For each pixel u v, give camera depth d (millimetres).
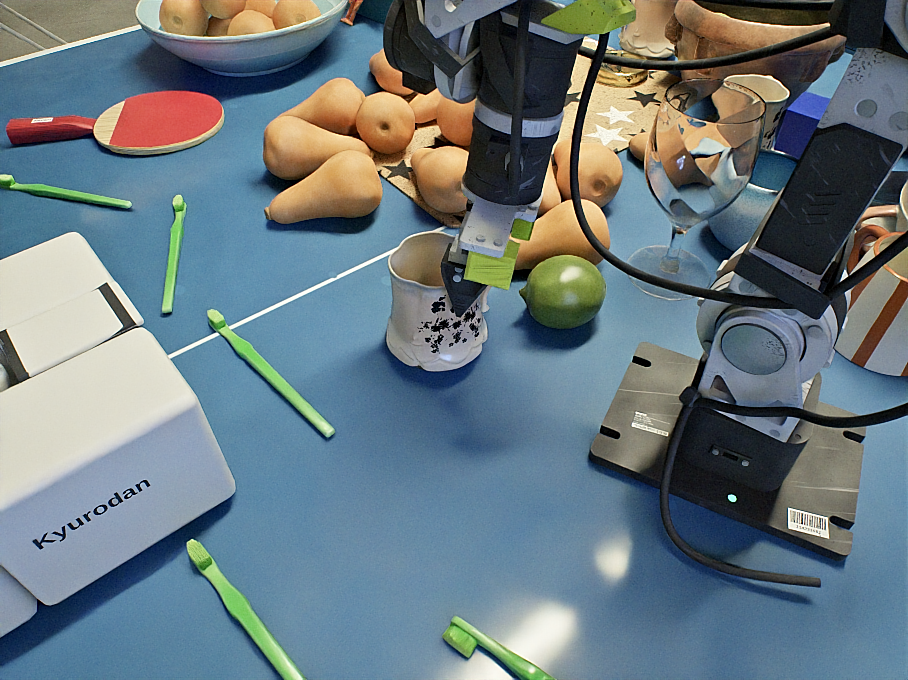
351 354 568
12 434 370
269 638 396
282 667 384
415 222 698
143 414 380
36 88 931
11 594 380
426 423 517
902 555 437
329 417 522
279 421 519
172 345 577
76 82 942
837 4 281
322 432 504
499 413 523
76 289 455
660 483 439
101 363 407
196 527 456
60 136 819
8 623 388
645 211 710
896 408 329
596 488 476
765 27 742
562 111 423
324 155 732
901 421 514
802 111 740
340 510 465
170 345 577
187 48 862
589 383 544
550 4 402
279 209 675
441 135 816
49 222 705
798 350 381
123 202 714
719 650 397
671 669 390
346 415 523
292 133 709
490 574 432
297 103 886
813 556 438
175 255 650
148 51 1013
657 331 585
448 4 372
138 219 706
